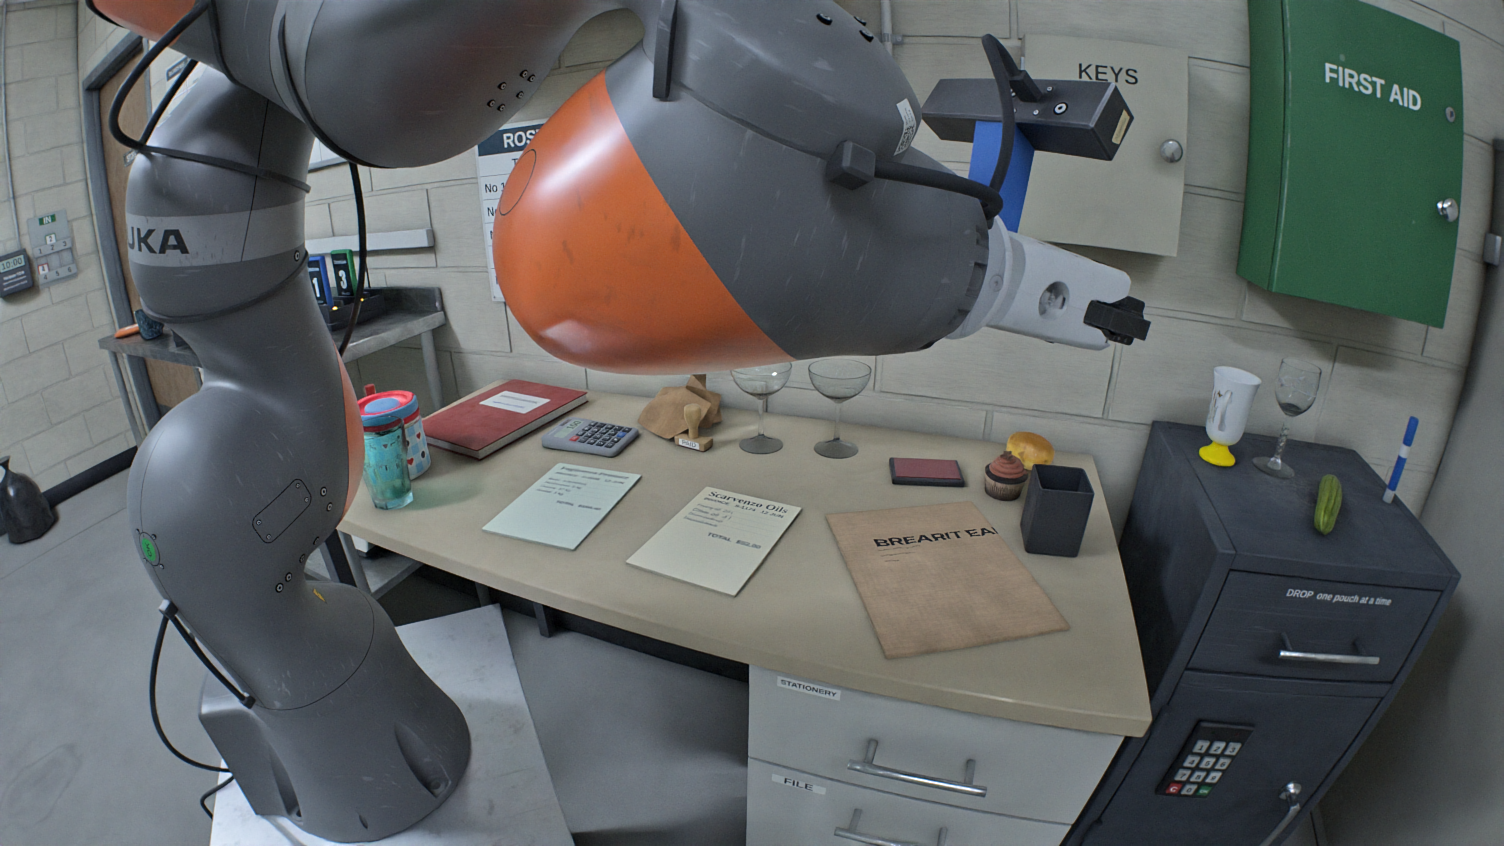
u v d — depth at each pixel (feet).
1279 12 1.672
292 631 1.441
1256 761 2.041
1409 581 1.490
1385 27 1.355
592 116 0.651
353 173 1.303
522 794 1.884
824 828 2.399
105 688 4.324
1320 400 2.487
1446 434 2.079
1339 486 1.930
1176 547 2.324
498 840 1.709
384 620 1.855
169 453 1.224
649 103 0.607
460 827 1.743
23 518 6.371
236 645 1.349
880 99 0.582
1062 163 2.522
